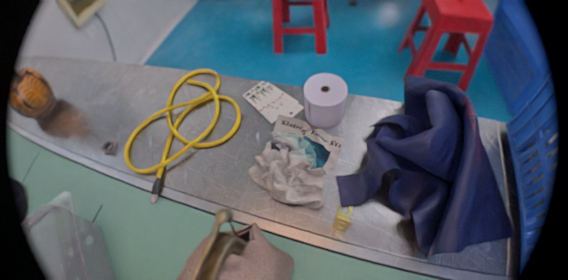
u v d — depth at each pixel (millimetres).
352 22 1756
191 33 1927
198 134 409
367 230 299
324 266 283
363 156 353
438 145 262
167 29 1989
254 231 214
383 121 338
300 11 1906
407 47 1541
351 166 347
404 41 1447
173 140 409
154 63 1778
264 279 182
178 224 330
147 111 453
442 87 304
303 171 350
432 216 266
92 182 383
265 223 317
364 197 311
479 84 1329
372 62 1512
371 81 1429
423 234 266
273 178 333
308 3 1659
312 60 1583
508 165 315
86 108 484
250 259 182
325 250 314
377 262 279
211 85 469
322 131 375
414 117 352
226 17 1988
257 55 1674
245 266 174
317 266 284
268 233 311
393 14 1764
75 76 556
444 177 280
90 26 1348
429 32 1112
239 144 389
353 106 403
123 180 377
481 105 1252
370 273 272
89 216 350
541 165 246
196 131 413
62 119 478
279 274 207
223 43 1796
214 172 367
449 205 240
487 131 348
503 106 1230
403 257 276
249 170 356
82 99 502
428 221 266
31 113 455
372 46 1592
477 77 1359
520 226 269
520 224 270
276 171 328
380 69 1473
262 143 385
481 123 357
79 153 420
